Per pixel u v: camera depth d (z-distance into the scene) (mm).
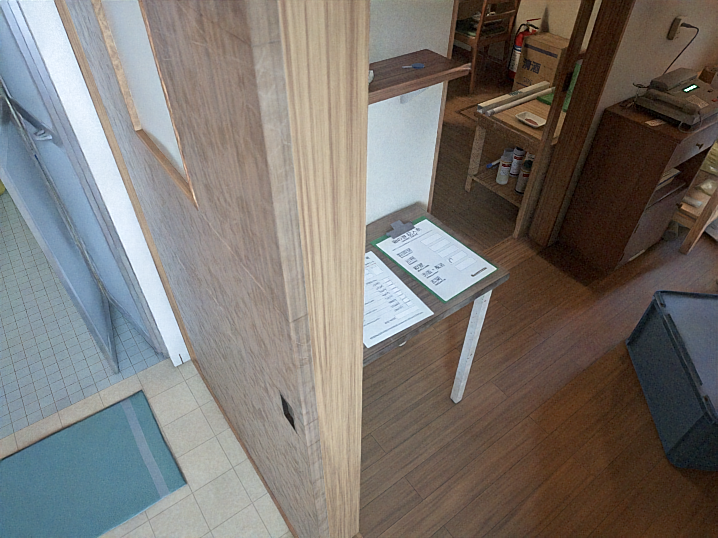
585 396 1962
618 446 1808
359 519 1607
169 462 1726
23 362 2038
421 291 1373
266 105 439
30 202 1527
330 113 560
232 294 868
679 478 1724
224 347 1208
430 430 1843
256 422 1284
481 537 1573
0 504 1618
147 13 600
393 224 1564
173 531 1571
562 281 2446
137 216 1533
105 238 1632
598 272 2499
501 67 4414
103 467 1714
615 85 2083
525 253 2598
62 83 1222
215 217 739
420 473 1722
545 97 2765
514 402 1937
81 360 2050
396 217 1623
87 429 1813
